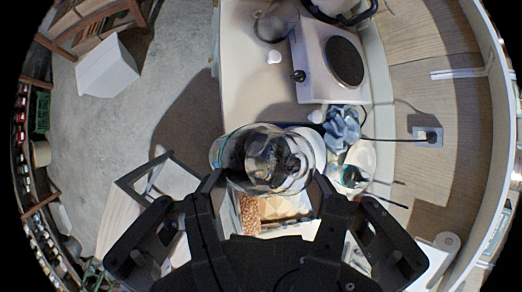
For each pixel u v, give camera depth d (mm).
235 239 59
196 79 1094
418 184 376
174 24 950
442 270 142
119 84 769
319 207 92
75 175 692
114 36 486
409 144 410
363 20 315
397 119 446
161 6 858
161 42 940
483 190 118
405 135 422
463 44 119
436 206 295
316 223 464
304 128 379
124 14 677
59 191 537
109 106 835
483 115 122
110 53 502
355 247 571
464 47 120
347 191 478
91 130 773
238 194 365
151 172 1025
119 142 902
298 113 403
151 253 51
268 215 396
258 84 360
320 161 405
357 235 74
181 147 1103
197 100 1115
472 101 156
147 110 977
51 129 487
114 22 681
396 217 457
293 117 399
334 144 416
